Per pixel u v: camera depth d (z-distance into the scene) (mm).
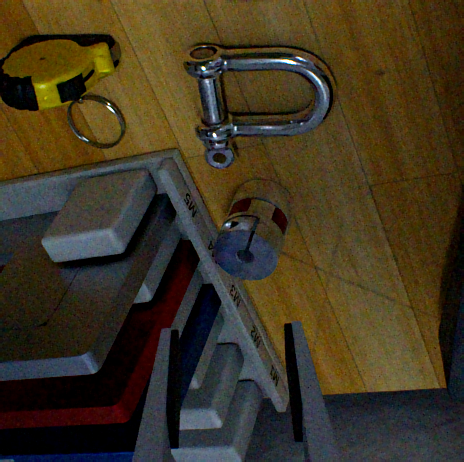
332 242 448
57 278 416
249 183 434
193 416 468
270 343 502
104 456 403
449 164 402
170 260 450
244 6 379
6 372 382
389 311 467
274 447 533
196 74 383
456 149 397
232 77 402
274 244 408
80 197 434
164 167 422
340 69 386
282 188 432
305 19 376
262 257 411
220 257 417
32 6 406
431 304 457
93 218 413
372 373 500
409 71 379
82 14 402
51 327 386
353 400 539
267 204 420
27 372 378
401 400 526
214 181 442
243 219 410
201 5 384
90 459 407
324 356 501
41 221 467
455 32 363
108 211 413
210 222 454
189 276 448
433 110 387
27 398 403
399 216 427
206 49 389
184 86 412
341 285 464
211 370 487
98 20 401
